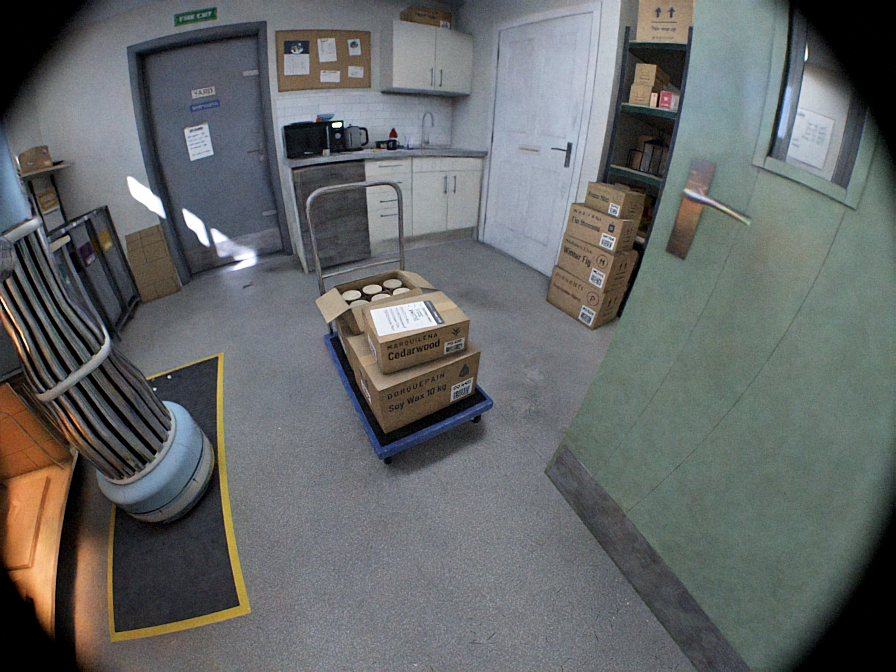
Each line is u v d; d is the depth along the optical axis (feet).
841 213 0.605
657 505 1.964
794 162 4.222
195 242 7.405
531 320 6.229
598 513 2.652
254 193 7.683
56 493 1.834
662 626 1.848
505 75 6.489
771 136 0.791
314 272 7.826
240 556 2.436
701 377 1.543
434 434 3.448
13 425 1.572
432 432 3.400
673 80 4.736
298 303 6.529
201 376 4.519
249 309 6.307
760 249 1.053
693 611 1.532
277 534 2.717
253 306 6.411
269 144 6.738
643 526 2.112
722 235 1.234
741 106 0.862
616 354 2.184
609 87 4.478
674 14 2.844
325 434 3.866
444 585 2.455
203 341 5.318
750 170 0.967
